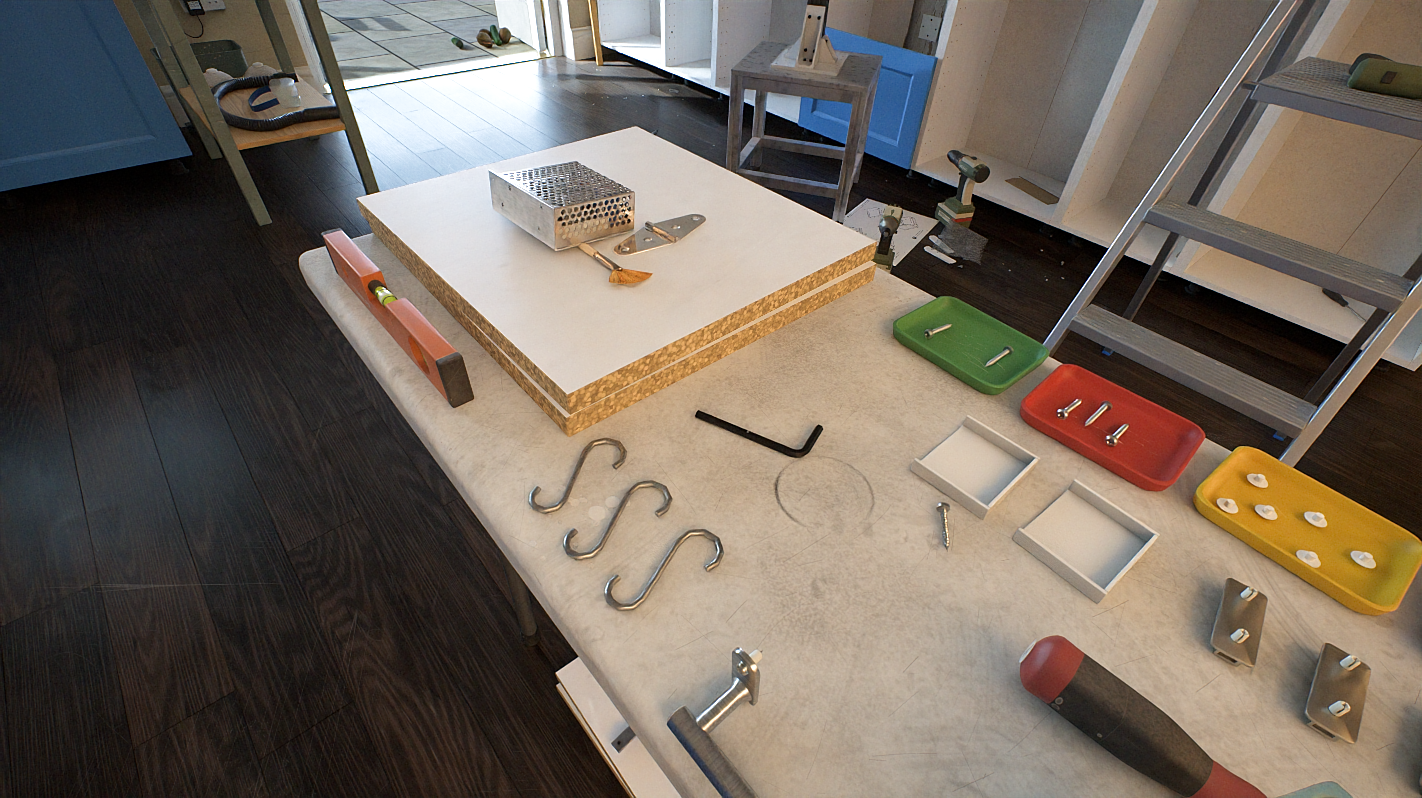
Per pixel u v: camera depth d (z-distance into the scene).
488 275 0.505
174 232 2.067
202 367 1.587
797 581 0.353
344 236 0.533
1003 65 2.420
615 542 0.367
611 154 0.696
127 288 1.824
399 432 1.451
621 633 0.326
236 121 2.035
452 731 0.986
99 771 0.926
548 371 0.421
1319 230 1.941
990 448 0.434
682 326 0.465
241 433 1.428
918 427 0.449
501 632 1.109
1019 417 0.461
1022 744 0.294
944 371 0.497
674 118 3.056
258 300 1.808
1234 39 1.903
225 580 1.160
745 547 0.368
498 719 1.002
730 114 2.148
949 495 0.402
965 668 0.320
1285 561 0.368
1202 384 1.073
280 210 2.208
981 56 2.386
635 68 3.638
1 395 1.485
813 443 0.428
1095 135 1.978
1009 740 0.296
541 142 2.763
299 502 1.295
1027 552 0.374
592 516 0.380
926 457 0.425
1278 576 0.369
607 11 3.597
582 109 3.094
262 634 1.088
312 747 0.961
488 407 0.445
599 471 0.406
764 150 2.803
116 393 1.506
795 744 0.290
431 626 1.111
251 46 2.740
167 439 1.406
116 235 2.038
